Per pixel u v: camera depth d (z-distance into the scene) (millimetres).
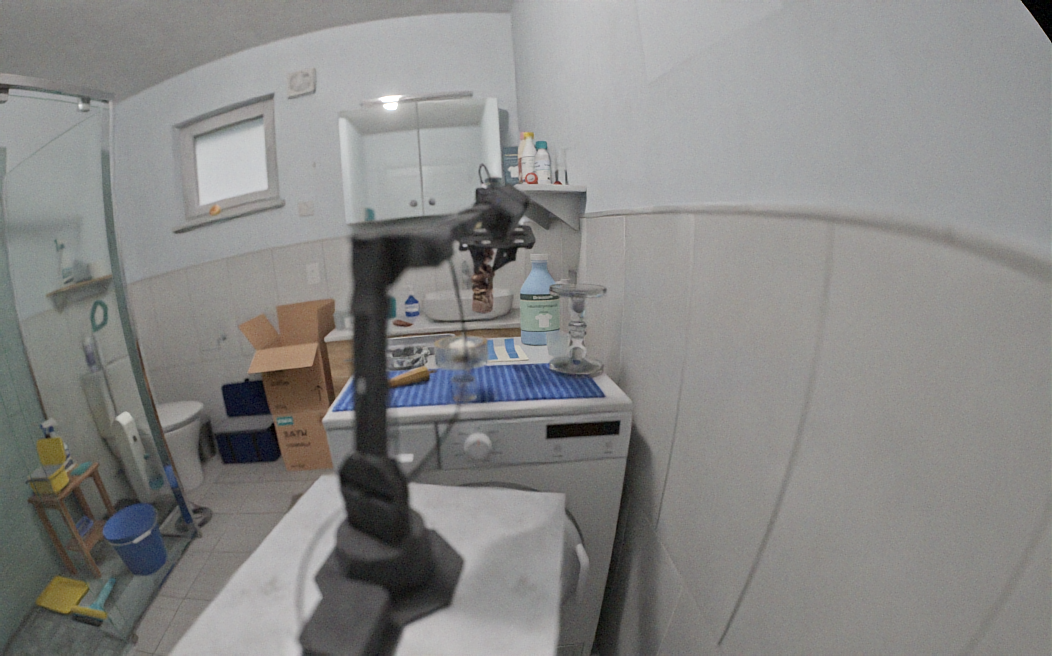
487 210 587
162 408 2154
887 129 180
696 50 412
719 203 494
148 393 1489
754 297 456
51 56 751
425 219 2159
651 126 629
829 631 325
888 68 140
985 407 152
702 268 571
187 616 1379
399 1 1424
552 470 878
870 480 288
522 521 699
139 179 1890
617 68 687
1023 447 114
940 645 173
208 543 1789
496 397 851
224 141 1951
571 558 923
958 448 182
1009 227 94
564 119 1146
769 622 439
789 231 362
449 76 1796
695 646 635
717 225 506
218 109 1779
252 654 467
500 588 569
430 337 1261
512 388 891
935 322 194
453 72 1785
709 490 614
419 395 884
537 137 1560
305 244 2180
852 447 314
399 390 919
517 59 1666
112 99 943
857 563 299
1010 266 103
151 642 1239
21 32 446
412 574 544
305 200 2075
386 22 1619
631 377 926
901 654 217
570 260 1333
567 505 917
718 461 585
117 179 1861
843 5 140
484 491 784
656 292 748
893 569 249
